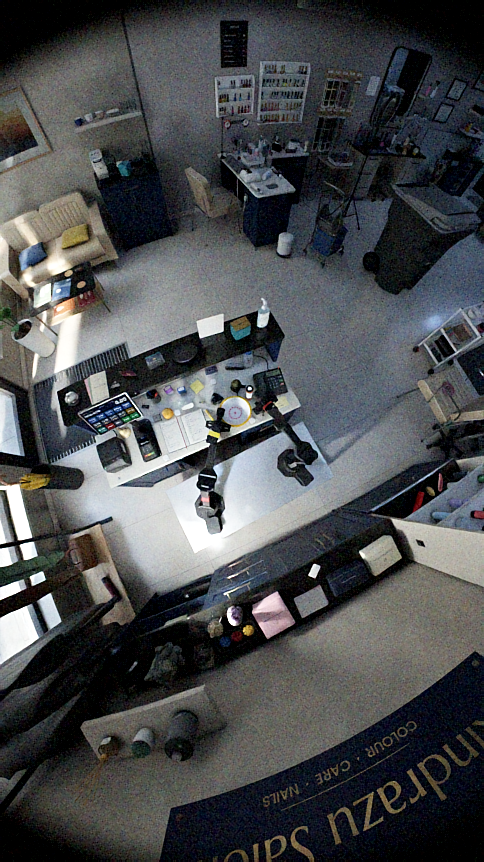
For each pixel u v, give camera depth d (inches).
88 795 18.09
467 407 75.07
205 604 52.36
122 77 52.75
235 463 66.85
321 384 99.18
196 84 63.26
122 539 81.83
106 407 42.29
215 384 64.76
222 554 82.79
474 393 103.50
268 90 71.96
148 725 27.77
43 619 58.47
